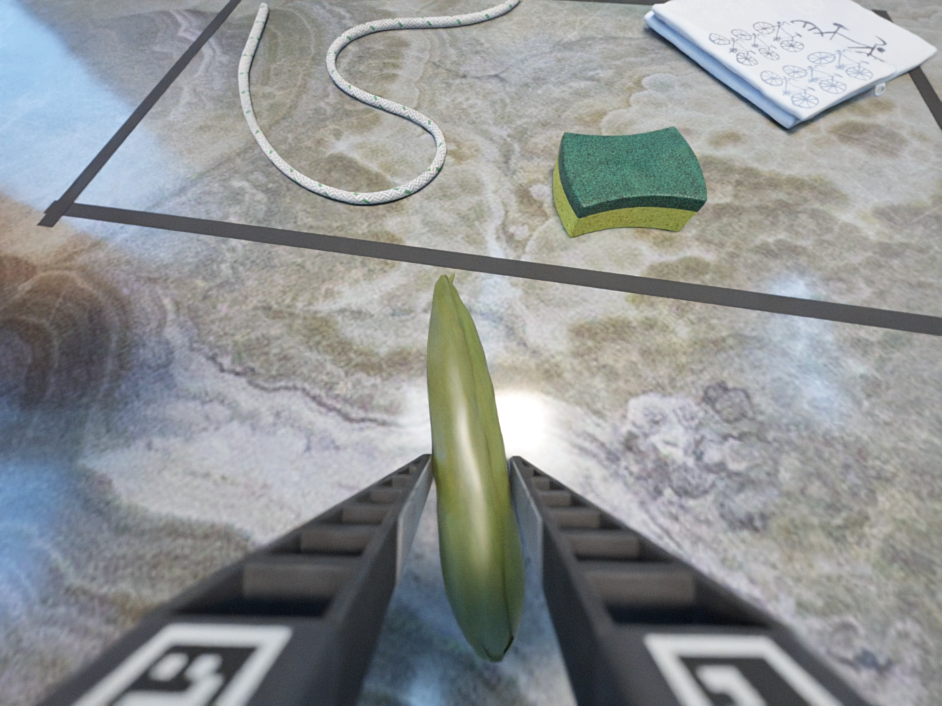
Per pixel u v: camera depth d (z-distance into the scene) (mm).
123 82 276
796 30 260
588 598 50
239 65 270
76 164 238
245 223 212
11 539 144
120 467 155
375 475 152
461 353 140
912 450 151
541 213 211
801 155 227
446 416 127
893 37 263
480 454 122
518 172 225
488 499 114
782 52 252
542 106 252
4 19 322
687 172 185
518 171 226
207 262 201
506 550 109
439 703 121
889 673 121
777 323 178
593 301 185
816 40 252
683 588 57
